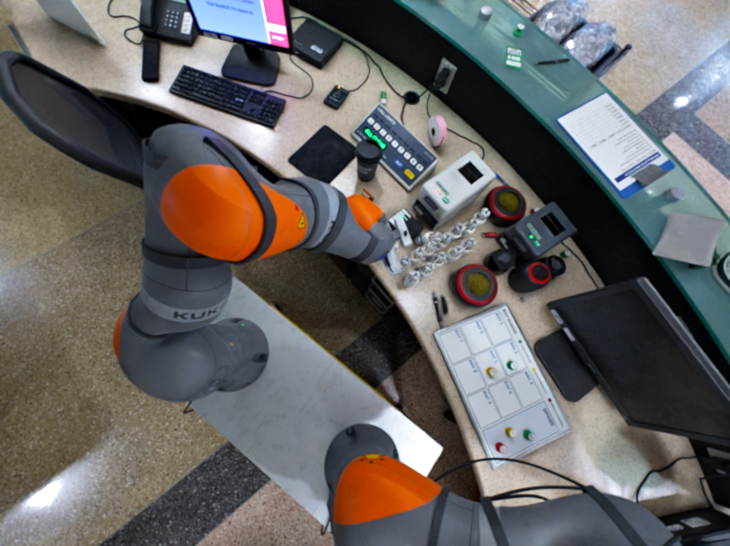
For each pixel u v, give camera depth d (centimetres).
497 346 101.2
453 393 96.9
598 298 82.6
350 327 174.8
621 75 245.9
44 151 187.6
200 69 121.7
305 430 95.1
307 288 178.7
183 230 34.9
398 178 113.8
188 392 59.1
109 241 176.3
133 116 199.1
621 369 85.8
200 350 59.9
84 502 143.2
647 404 83.4
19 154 185.7
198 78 118.0
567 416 98.0
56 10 115.6
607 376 91.0
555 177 108.5
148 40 120.9
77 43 119.9
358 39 131.5
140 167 124.4
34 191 180.4
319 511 89.8
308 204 47.2
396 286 104.7
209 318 51.6
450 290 106.0
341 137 118.4
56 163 186.2
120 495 145.0
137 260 174.8
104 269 171.9
